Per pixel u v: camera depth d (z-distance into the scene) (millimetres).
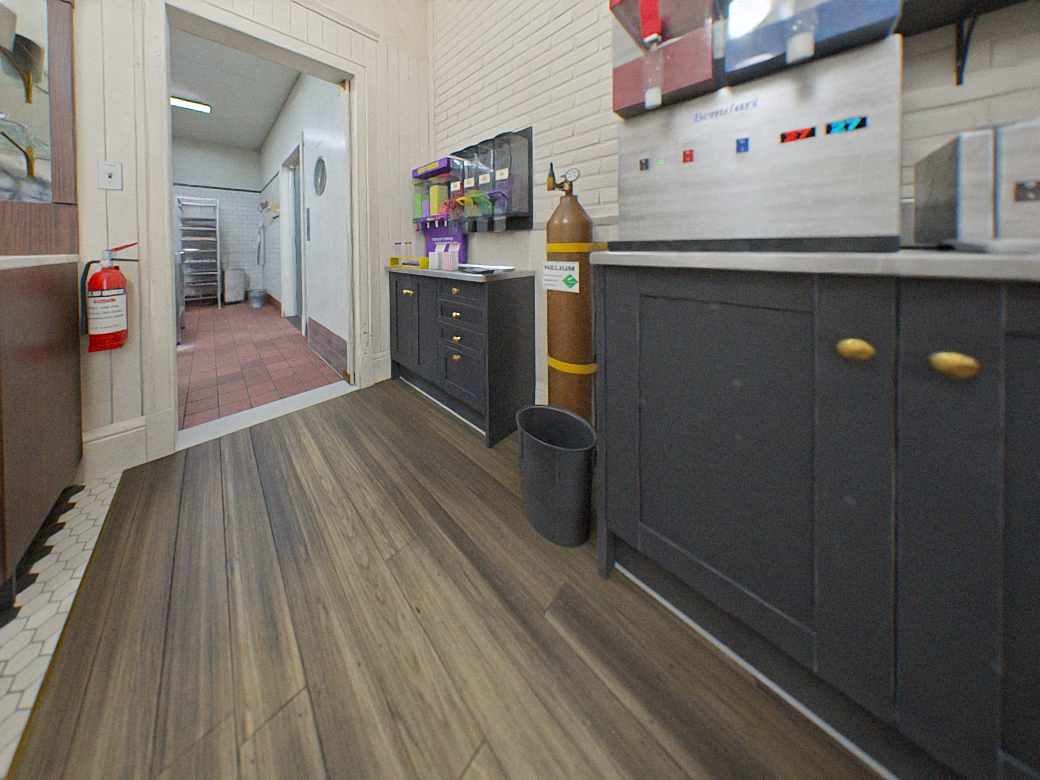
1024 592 372
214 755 509
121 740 526
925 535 419
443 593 742
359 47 1834
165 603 729
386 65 1956
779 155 610
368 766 496
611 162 1202
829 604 485
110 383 1165
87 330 1069
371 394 1750
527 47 1505
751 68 610
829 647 486
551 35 1404
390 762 500
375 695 575
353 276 1879
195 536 899
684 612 683
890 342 438
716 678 591
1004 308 375
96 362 1141
